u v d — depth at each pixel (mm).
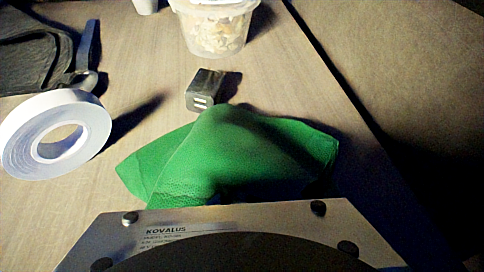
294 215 100
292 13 606
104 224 99
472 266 232
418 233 192
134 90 298
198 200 163
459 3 228
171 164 183
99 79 310
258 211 104
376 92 341
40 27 337
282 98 296
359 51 370
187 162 176
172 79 314
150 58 345
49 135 248
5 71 304
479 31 213
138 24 412
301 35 402
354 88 388
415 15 273
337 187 211
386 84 322
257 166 158
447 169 250
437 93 254
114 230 95
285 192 159
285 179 160
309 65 344
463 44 227
